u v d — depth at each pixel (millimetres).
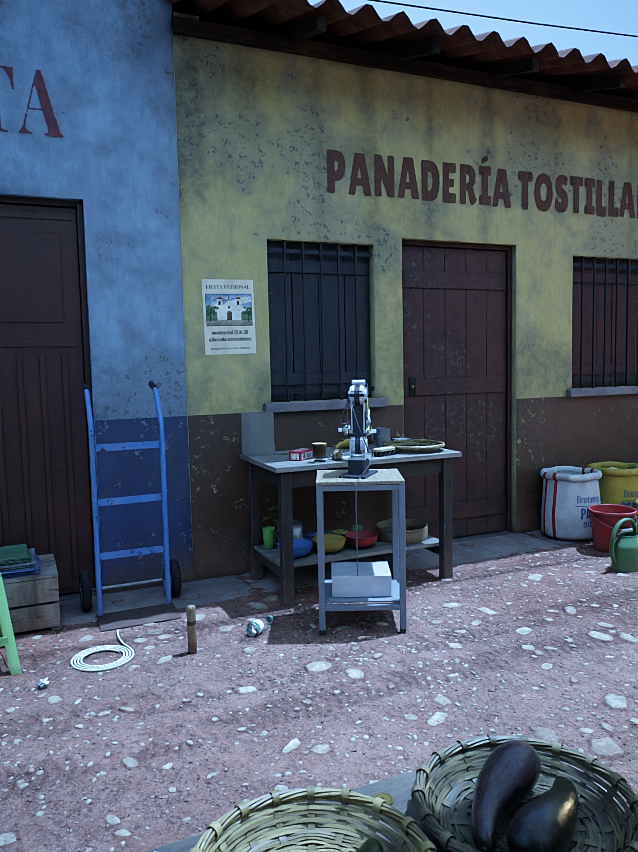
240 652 2964
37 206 3552
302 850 889
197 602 3588
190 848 906
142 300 3727
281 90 3955
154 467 3817
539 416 4884
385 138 4245
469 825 929
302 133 4024
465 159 4485
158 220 3733
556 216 4818
